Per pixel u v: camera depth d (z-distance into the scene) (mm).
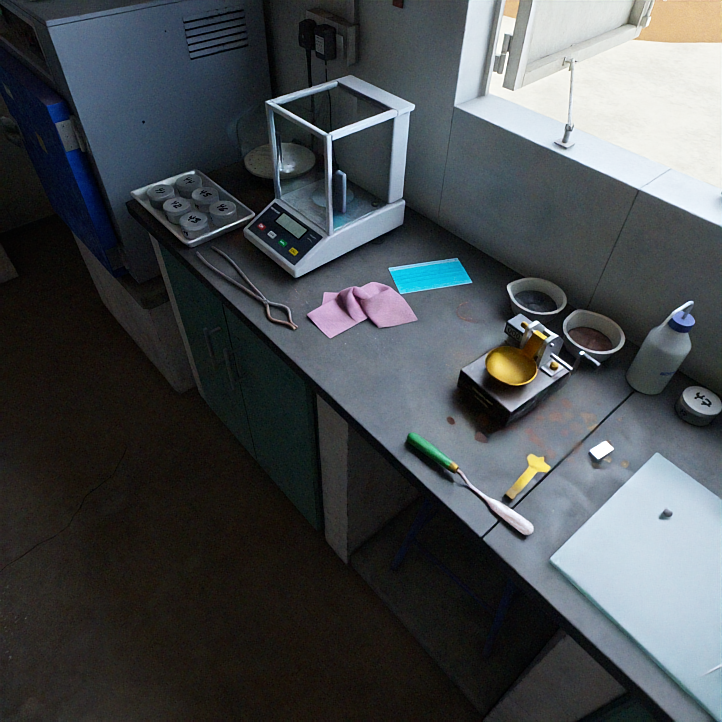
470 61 1164
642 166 1044
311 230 1242
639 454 960
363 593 1617
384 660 1498
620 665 733
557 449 963
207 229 1356
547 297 1199
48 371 2165
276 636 1532
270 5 1520
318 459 1382
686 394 1008
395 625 1559
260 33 1531
